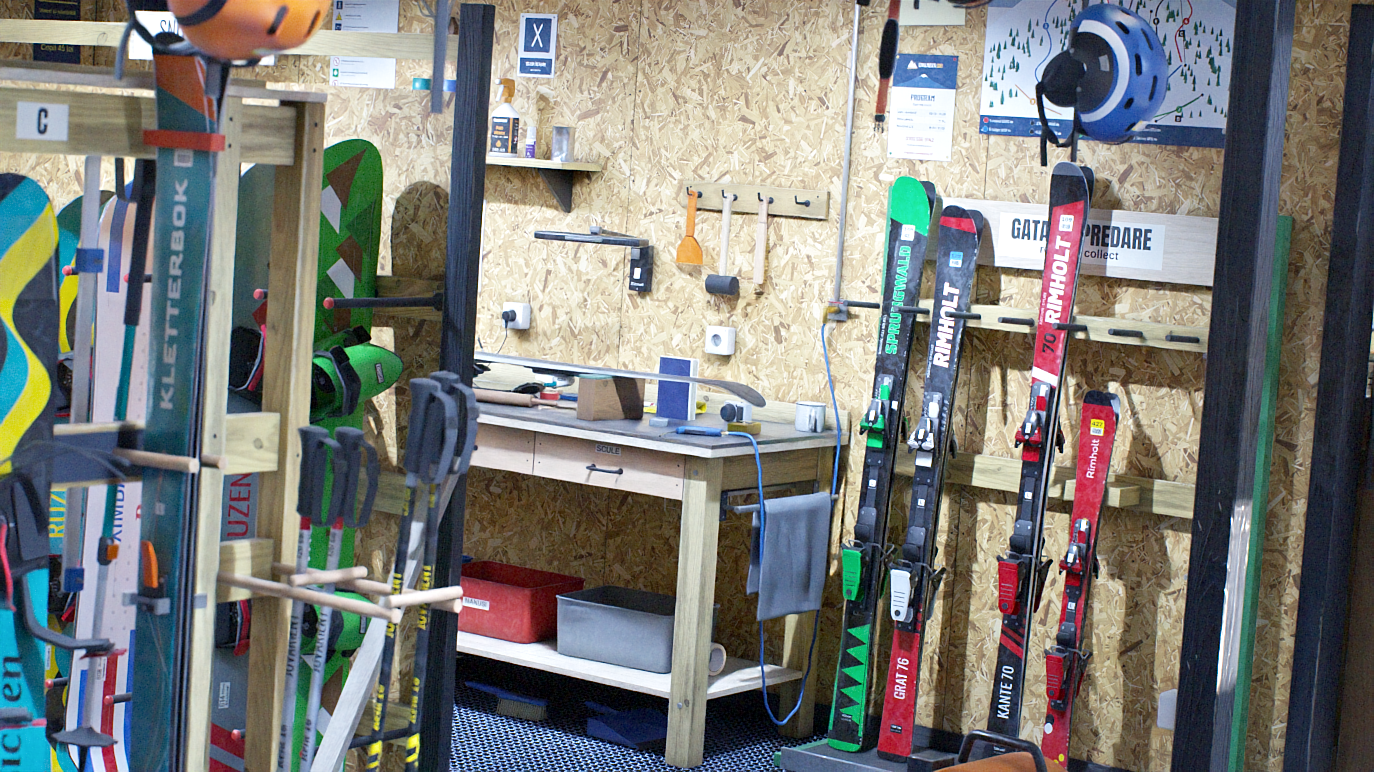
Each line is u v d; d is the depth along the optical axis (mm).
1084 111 4669
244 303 5872
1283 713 6637
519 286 8119
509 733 7222
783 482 7184
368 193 5868
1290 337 6591
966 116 7138
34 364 3568
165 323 3669
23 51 9013
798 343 7497
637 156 7824
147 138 3673
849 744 7112
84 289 3753
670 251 7762
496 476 8203
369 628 5669
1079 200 6797
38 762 3616
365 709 5990
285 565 3989
